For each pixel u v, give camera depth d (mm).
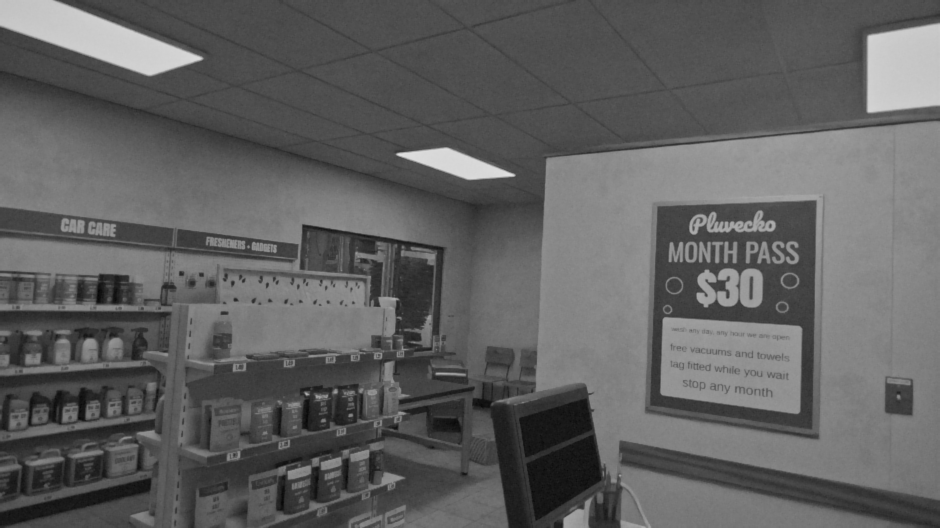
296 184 5658
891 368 1929
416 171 6143
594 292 2521
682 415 2281
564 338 2582
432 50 3047
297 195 5669
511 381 7274
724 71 3117
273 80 3625
